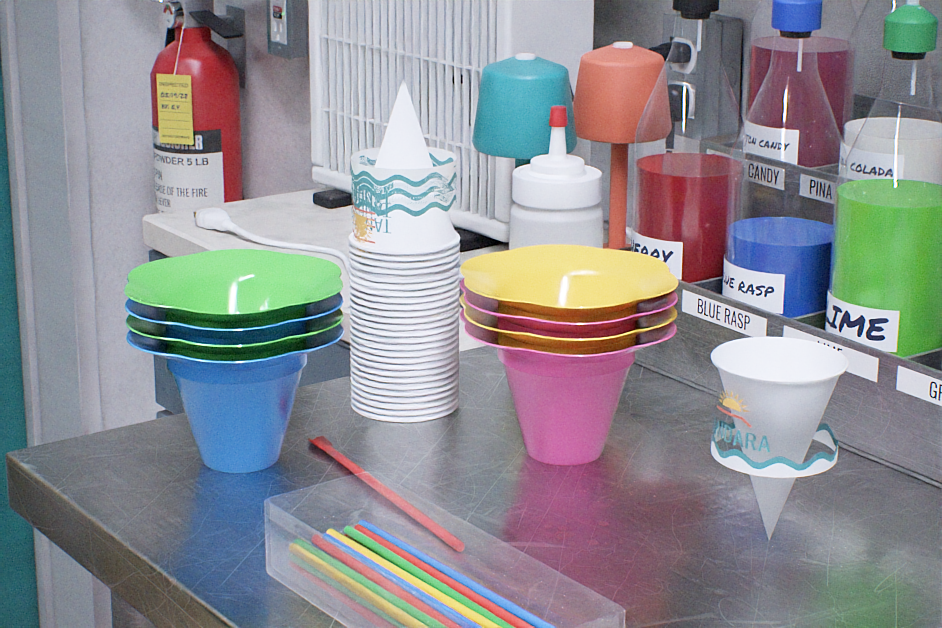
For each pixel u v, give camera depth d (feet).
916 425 3.958
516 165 5.030
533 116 4.879
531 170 4.414
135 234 8.641
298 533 3.701
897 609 3.401
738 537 3.695
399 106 4.174
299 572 3.485
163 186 7.812
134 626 4.151
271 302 4.087
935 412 3.909
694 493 3.902
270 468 4.018
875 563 3.585
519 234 4.412
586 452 4.035
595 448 4.046
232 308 4.100
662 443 4.169
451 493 3.895
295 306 3.802
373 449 4.125
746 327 4.328
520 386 3.987
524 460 4.069
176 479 3.957
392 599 3.277
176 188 7.775
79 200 8.386
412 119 4.179
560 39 5.525
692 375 4.511
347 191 6.143
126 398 8.822
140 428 4.237
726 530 3.726
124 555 3.661
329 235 5.809
